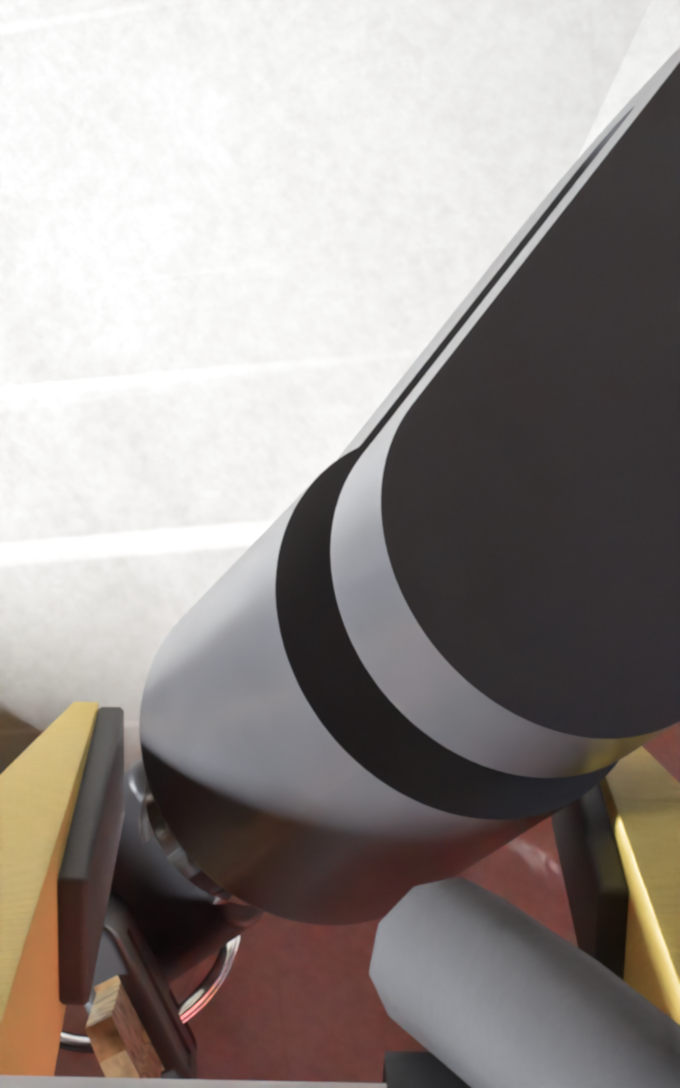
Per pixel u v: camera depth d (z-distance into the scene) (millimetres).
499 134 202
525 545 153
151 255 214
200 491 220
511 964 79
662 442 161
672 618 156
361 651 154
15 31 211
